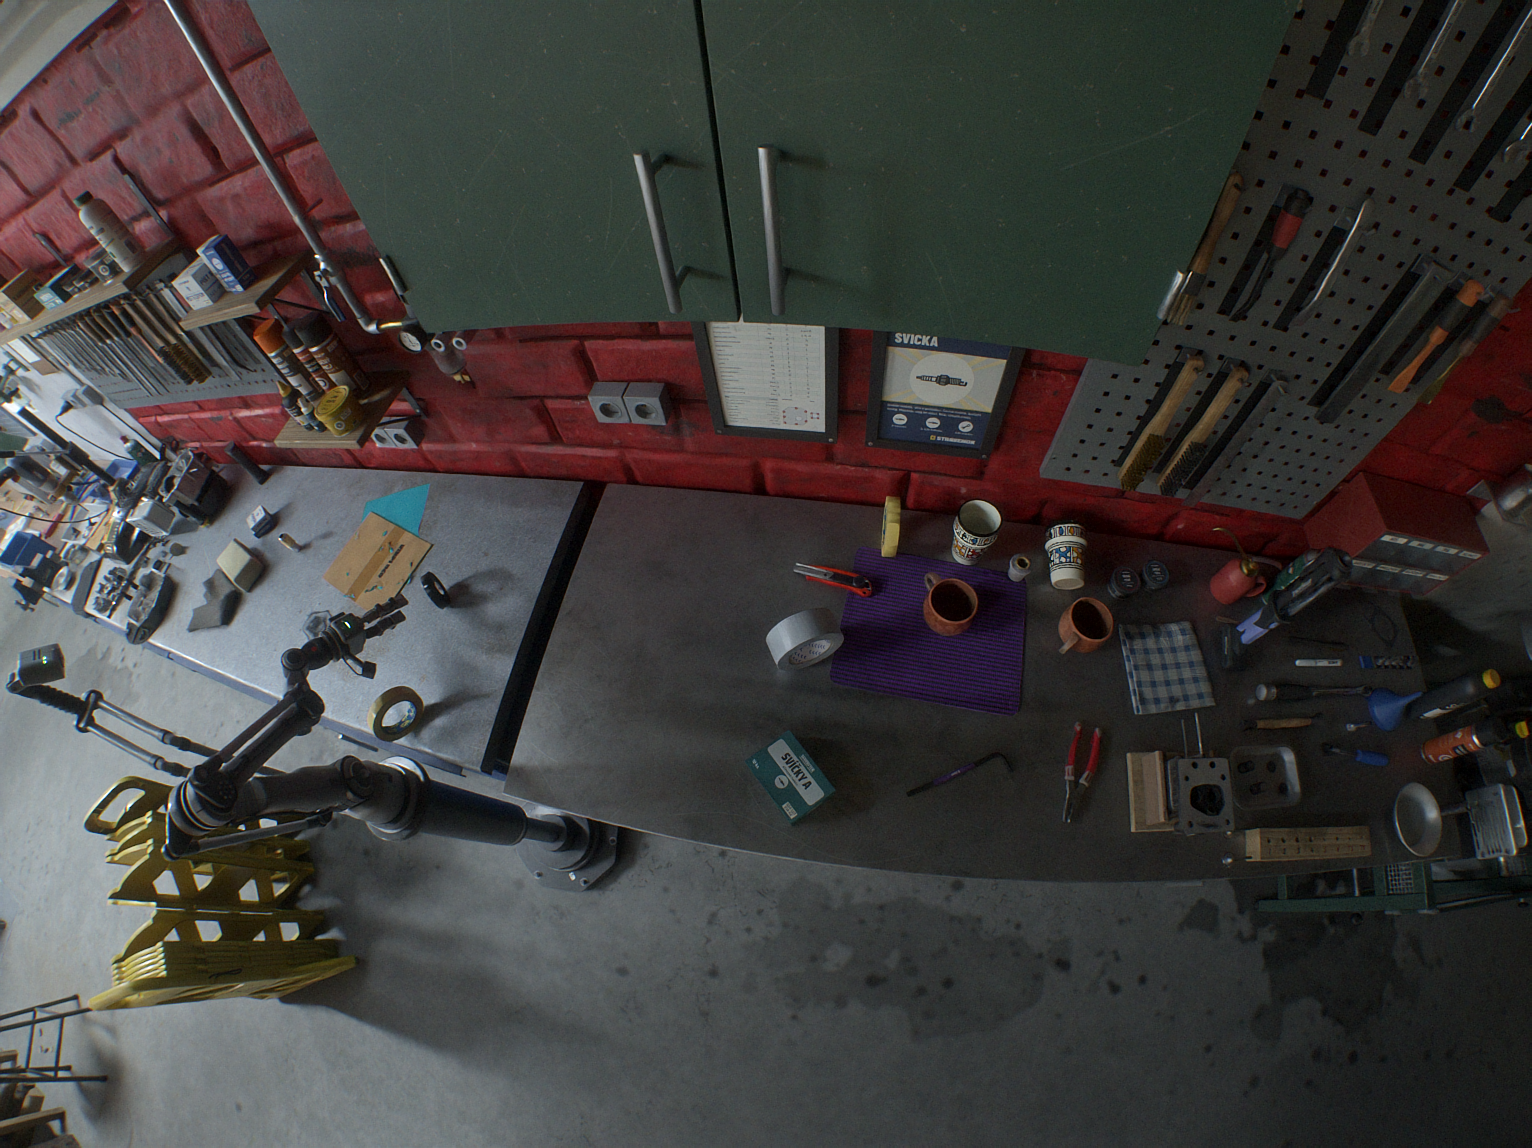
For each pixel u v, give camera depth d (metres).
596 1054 1.306
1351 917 1.006
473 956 1.451
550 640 1.046
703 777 0.906
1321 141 0.382
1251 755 0.840
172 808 0.426
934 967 1.417
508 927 1.506
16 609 2.229
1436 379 0.524
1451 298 0.451
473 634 1.059
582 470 1.247
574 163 0.388
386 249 0.466
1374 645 0.916
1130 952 1.368
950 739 0.916
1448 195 0.358
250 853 1.389
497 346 0.939
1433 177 0.352
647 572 1.112
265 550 1.215
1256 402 0.718
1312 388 0.660
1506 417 0.578
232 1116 1.037
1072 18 0.244
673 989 1.417
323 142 0.353
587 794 0.895
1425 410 0.633
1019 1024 1.301
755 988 1.414
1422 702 0.787
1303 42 0.310
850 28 0.280
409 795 0.864
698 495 1.202
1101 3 0.230
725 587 1.087
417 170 0.389
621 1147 1.150
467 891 1.562
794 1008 1.379
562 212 0.430
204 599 1.145
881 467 1.108
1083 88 0.282
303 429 0.925
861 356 0.864
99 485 1.408
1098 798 0.841
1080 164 0.330
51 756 1.726
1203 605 1.005
